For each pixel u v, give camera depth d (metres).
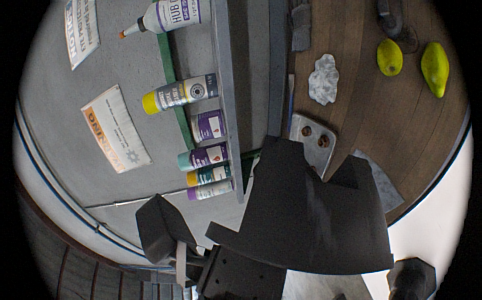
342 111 0.277
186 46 0.360
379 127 0.170
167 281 2.395
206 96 0.284
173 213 0.084
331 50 0.245
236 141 0.325
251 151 0.747
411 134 0.088
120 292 1.584
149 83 0.377
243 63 0.470
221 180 0.501
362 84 0.190
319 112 0.376
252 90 0.554
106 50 0.211
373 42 0.119
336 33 0.204
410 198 0.087
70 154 0.272
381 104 0.153
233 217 1.226
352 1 0.110
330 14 0.189
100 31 0.152
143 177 0.600
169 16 0.164
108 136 0.386
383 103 0.147
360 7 0.102
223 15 0.157
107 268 1.733
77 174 0.347
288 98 0.548
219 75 0.252
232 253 0.055
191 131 0.567
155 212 0.063
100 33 0.156
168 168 0.633
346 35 0.179
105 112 0.329
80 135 0.287
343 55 0.214
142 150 0.511
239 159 0.364
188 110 0.507
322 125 0.356
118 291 1.567
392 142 0.139
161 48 0.299
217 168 0.436
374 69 0.145
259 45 0.441
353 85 0.218
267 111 0.645
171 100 0.252
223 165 0.444
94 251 1.026
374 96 0.166
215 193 0.482
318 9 0.215
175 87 0.244
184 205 0.864
